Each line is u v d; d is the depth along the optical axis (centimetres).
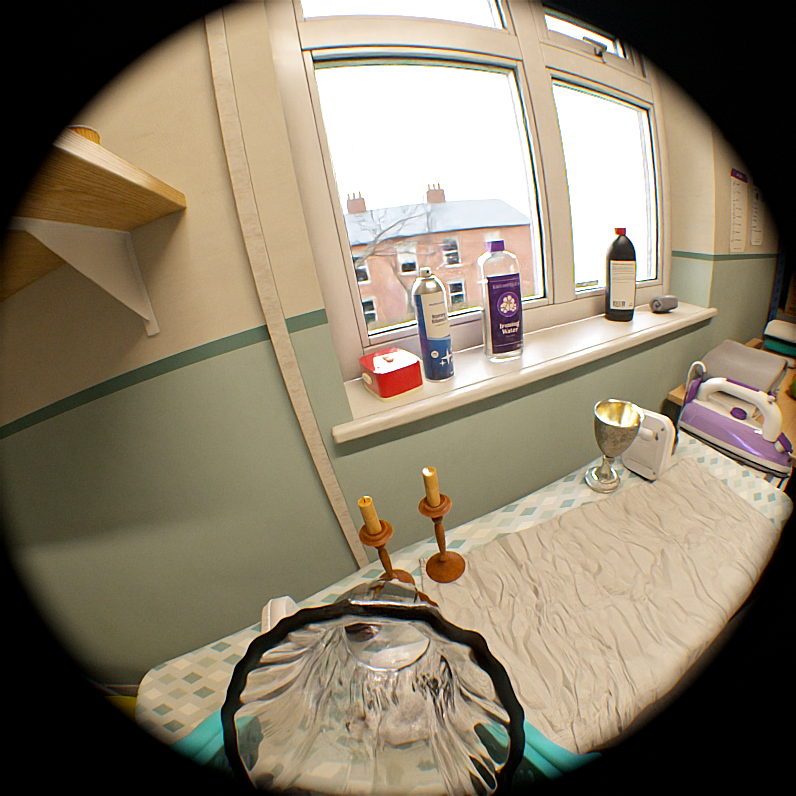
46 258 22.2
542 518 45.1
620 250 61.5
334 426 49.2
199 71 23.5
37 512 37.6
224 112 26.3
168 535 48.3
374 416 49.3
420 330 53.2
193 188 30.3
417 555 44.3
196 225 32.4
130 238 29.7
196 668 28.5
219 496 48.3
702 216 61.0
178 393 40.0
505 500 69.3
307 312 41.3
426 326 51.8
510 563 39.3
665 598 26.3
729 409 45.6
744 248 67.6
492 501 67.9
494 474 64.2
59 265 26.7
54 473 36.8
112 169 14.7
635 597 28.3
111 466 40.2
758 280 79.8
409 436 53.9
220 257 35.1
